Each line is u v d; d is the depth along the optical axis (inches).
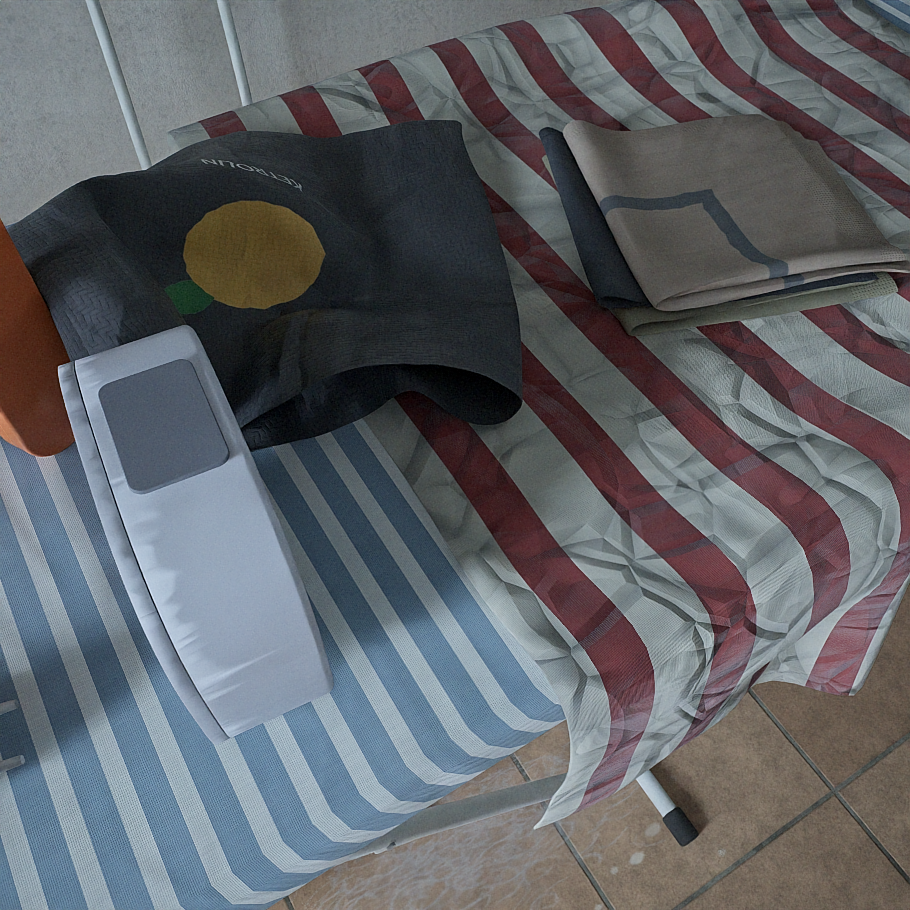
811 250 16.92
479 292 17.19
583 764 13.10
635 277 16.67
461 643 13.10
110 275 13.50
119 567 8.83
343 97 20.12
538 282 17.51
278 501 14.59
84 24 21.23
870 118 20.60
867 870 43.07
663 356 16.33
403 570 13.82
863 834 44.03
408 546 14.07
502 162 19.74
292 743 12.26
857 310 16.98
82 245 13.81
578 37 22.04
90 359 10.52
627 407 15.63
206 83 23.89
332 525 14.31
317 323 15.58
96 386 10.00
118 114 23.20
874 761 46.11
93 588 13.69
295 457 15.11
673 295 16.09
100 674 12.87
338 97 20.10
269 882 11.37
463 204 18.03
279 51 24.36
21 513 14.50
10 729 12.41
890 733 46.96
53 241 13.82
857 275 16.84
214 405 9.80
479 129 20.43
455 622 13.30
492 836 44.13
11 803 11.83
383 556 13.97
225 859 11.40
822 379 15.87
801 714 47.59
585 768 13.44
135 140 22.59
